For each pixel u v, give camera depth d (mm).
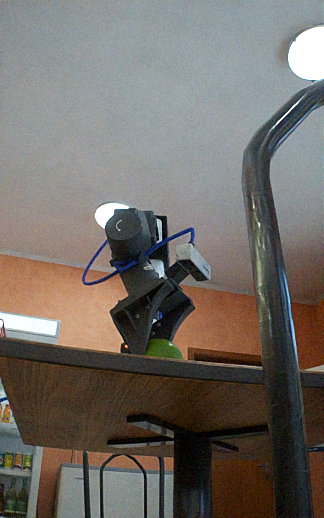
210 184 3341
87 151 3076
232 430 755
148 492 2757
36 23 2241
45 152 3085
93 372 492
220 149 3033
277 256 251
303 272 4401
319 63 2331
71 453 3349
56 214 3694
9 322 3156
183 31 2285
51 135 2949
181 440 780
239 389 539
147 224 693
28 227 3858
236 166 3169
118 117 2814
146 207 3594
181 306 683
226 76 2526
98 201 3541
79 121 2844
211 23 2238
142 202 3541
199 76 2534
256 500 3625
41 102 2709
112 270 4413
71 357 487
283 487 195
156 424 680
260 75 2508
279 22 2209
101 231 3888
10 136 2953
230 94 2637
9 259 4162
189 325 4333
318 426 753
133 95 2664
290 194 3406
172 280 646
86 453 1420
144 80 2568
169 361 515
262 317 238
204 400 586
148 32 2295
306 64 2352
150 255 976
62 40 2336
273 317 233
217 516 3461
